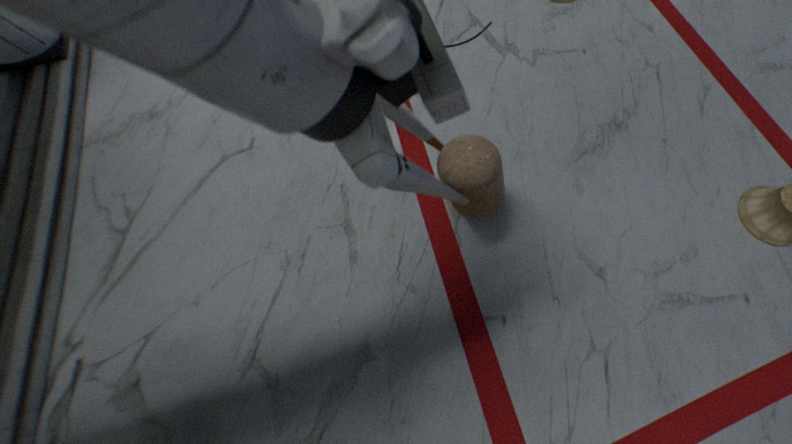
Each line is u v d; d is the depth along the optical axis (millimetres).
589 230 431
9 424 339
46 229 416
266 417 354
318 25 171
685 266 412
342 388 363
